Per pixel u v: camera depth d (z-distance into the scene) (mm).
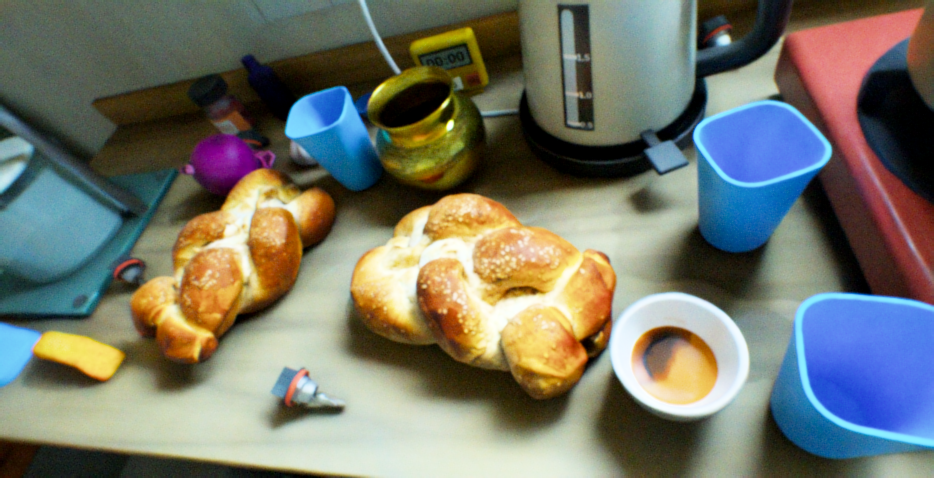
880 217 273
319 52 622
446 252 357
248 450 370
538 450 310
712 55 385
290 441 365
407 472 326
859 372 260
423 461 327
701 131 306
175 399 420
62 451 977
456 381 354
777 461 270
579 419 314
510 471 308
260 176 487
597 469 294
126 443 408
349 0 555
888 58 329
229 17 601
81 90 747
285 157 590
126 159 707
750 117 307
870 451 218
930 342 213
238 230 445
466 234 367
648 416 303
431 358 371
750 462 274
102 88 738
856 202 294
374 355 387
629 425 303
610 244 384
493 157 482
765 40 358
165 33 634
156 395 429
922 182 271
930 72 257
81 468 1008
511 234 331
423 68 435
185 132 703
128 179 651
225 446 378
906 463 254
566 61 352
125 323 497
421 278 329
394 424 349
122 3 601
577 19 322
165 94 705
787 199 287
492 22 544
